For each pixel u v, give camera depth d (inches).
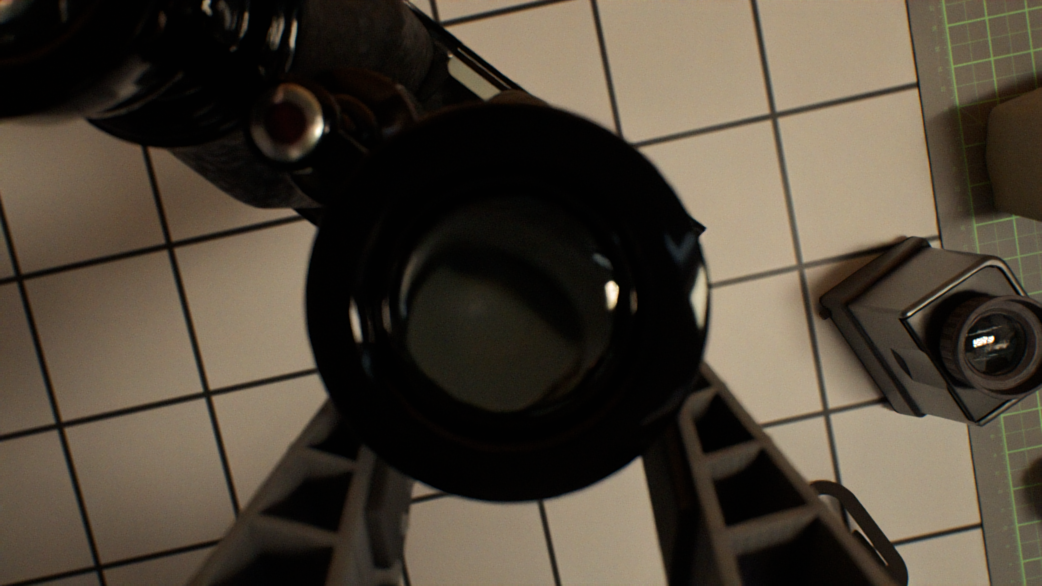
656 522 3.46
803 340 18.97
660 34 18.24
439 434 2.92
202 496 19.09
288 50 4.09
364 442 2.93
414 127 2.77
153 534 19.16
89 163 18.31
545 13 18.16
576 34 18.21
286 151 3.31
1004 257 18.77
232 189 5.11
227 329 18.72
